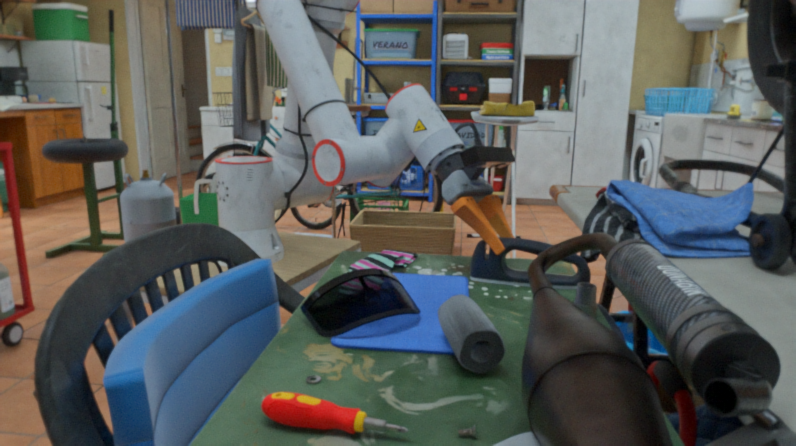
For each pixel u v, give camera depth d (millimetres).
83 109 5315
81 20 5286
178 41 6656
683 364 422
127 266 626
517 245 885
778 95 1060
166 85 6429
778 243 749
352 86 5164
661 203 895
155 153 6255
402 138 971
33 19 5186
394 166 1013
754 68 1154
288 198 1200
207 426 504
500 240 896
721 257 841
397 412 531
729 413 339
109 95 5673
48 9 5147
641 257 579
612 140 5009
